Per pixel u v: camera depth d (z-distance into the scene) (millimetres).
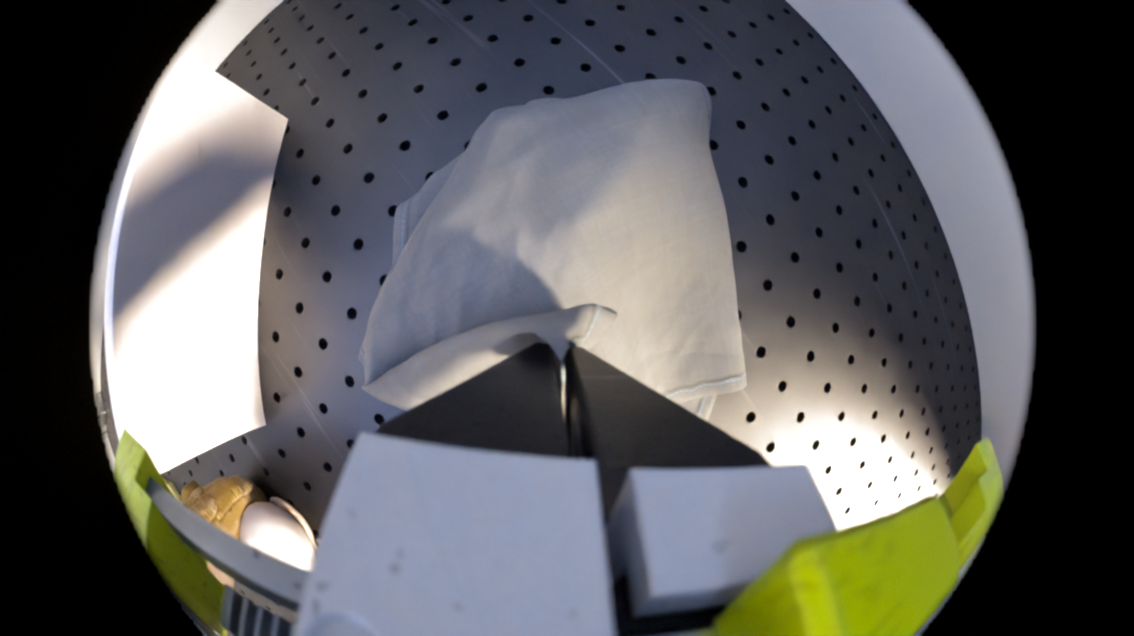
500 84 189
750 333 202
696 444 58
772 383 204
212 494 140
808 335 203
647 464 51
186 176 108
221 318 157
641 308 177
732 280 186
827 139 197
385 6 182
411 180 191
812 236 200
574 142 149
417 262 149
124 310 74
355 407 197
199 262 133
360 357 183
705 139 169
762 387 204
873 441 211
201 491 136
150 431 90
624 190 144
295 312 193
